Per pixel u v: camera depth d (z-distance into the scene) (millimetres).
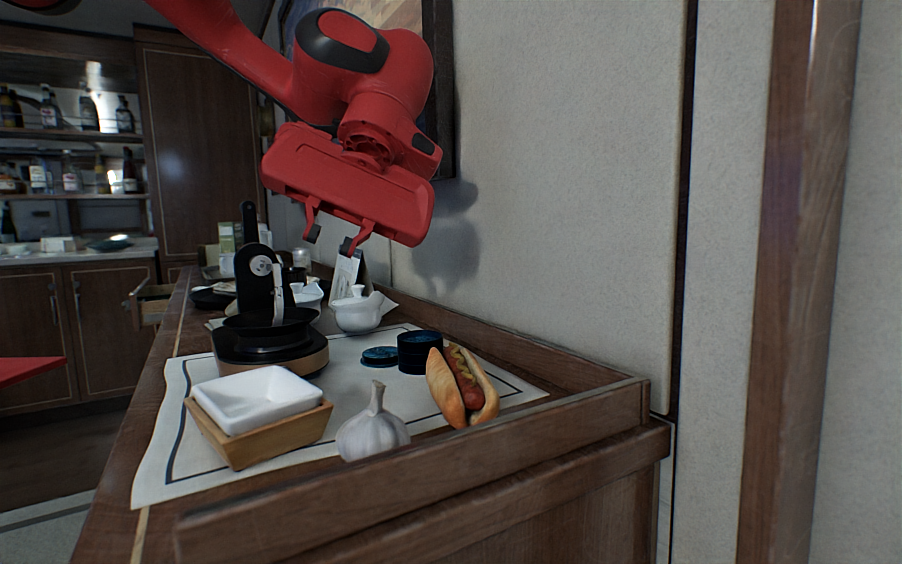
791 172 271
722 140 360
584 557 407
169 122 2500
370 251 1144
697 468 404
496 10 601
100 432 2328
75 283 2353
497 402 414
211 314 986
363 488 292
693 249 389
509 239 621
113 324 2476
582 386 492
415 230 517
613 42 442
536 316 585
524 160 578
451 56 704
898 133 270
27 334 2304
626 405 413
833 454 313
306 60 530
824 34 259
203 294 1185
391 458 302
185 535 243
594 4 459
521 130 578
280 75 623
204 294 1188
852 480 305
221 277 1570
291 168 491
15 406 2312
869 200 284
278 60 627
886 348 283
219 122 2618
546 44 524
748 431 307
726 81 353
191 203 2594
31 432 2349
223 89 2610
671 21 388
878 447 291
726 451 379
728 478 380
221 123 2623
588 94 476
